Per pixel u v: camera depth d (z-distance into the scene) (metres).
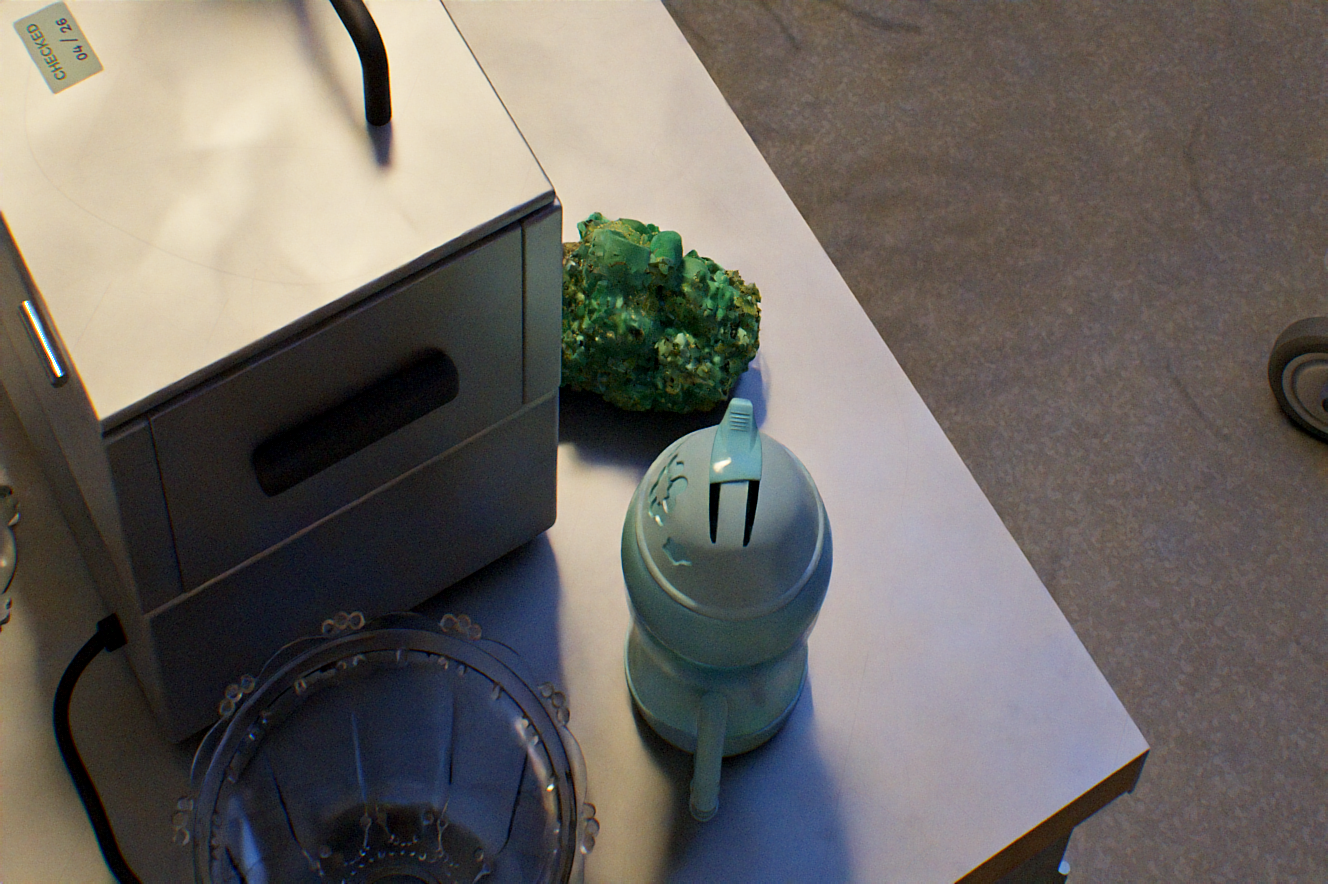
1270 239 2.272
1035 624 1.056
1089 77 2.353
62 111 0.882
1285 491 2.131
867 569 1.062
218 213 0.865
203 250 0.856
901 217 2.247
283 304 0.848
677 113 1.182
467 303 0.894
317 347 0.857
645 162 1.165
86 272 0.847
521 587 1.043
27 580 1.024
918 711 1.029
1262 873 1.944
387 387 0.892
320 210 0.870
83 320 0.837
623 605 1.042
